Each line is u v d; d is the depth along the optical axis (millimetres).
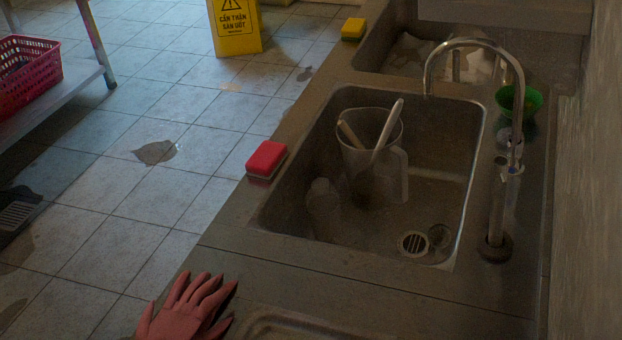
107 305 1946
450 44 1170
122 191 2419
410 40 2186
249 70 3204
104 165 2568
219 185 2423
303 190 1452
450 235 1476
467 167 1655
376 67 1994
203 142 2675
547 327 841
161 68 3267
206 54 3380
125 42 3555
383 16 2020
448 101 1557
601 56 495
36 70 2735
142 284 2013
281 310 1019
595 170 453
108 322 1891
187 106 2932
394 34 2189
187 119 2836
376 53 1978
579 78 721
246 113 2856
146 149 2650
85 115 2906
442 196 1625
